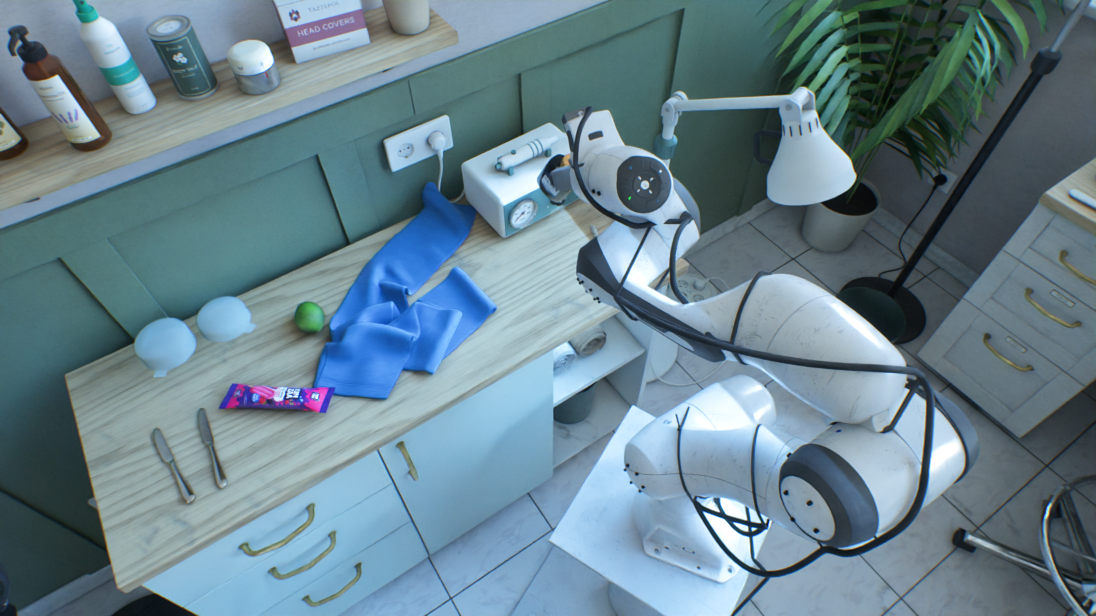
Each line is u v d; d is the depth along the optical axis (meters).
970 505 1.861
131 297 1.260
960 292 2.328
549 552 1.809
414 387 1.220
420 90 1.315
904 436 0.640
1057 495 1.559
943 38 1.895
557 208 1.472
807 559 0.715
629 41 1.569
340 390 1.213
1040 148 1.953
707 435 0.889
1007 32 1.887
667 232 0.842
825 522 0.621
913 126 2.061
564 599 1.722
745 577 1.177
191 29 0.940
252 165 1.217
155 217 1.178
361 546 1.454
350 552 1.443
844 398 0.631
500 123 1.511
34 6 0.887
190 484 1.114
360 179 1.380
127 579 1.021
